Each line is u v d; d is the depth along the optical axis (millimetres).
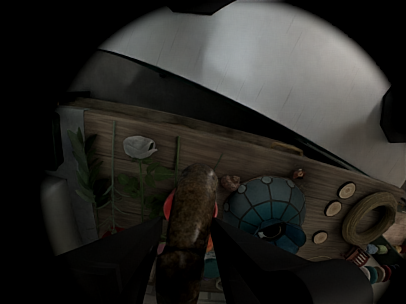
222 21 313
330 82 385
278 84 383
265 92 390
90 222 440
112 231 420
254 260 51
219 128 1031
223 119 1167
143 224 73
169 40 323
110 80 980
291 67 366
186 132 351
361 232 547
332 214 481
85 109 316
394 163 510
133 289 57
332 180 434
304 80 381
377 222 532
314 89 392
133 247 51
